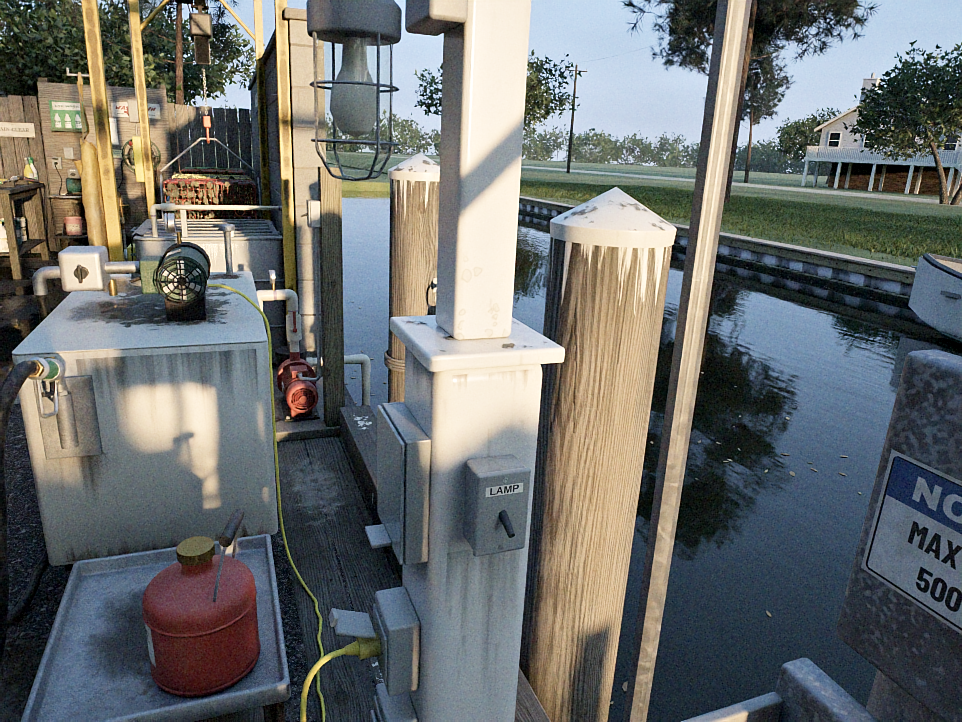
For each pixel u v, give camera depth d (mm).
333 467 2850
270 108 4856
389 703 1020
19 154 7165
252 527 1774
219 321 1794
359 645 959
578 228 1283
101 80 3108
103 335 1617
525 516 833
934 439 215
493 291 826
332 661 1766
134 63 4820
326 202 2831
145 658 1216
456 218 790
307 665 1749
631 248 1272
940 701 218
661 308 1372
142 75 4860
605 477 1419
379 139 721
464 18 708
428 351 783
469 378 807
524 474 813
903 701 252
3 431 1138
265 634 1295
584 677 1579
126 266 1839
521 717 1392
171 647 1100
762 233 12903
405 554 867
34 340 1551
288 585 2068
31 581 1917
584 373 1356
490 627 937
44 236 7219
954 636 212
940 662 217
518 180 795
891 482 230
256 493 1749
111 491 1613
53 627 1232
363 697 1653
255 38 5051
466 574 893
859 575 246
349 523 2429
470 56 731
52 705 1100
